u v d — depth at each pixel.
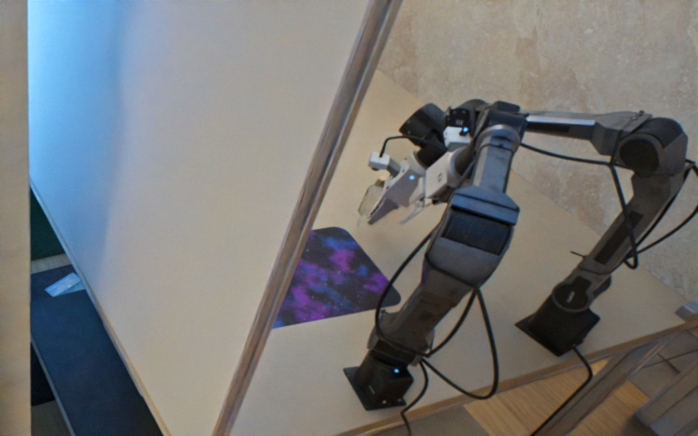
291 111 0.670
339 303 1.394
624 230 1.134
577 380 2.352
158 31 0.889
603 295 1.406
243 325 0.858
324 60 0.609
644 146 1.048
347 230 1.546
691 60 1.294
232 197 0.811
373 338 1.156
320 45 0.609
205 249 0.907
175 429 1.163
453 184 1.197
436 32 1.808
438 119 1.306
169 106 0.909
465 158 1.144
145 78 0.957
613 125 1.079
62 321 2.239
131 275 1.189
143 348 1.218
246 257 0.813
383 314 1.160
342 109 0.623
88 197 1.309
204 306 0.949
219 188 0.835
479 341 1.326
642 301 1.394
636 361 1.471
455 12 1.741
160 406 1.205
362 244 1.515
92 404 2.018
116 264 1.248
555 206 1.599
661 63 1.341
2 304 1.253
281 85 0.675
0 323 1.289
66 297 2.311
